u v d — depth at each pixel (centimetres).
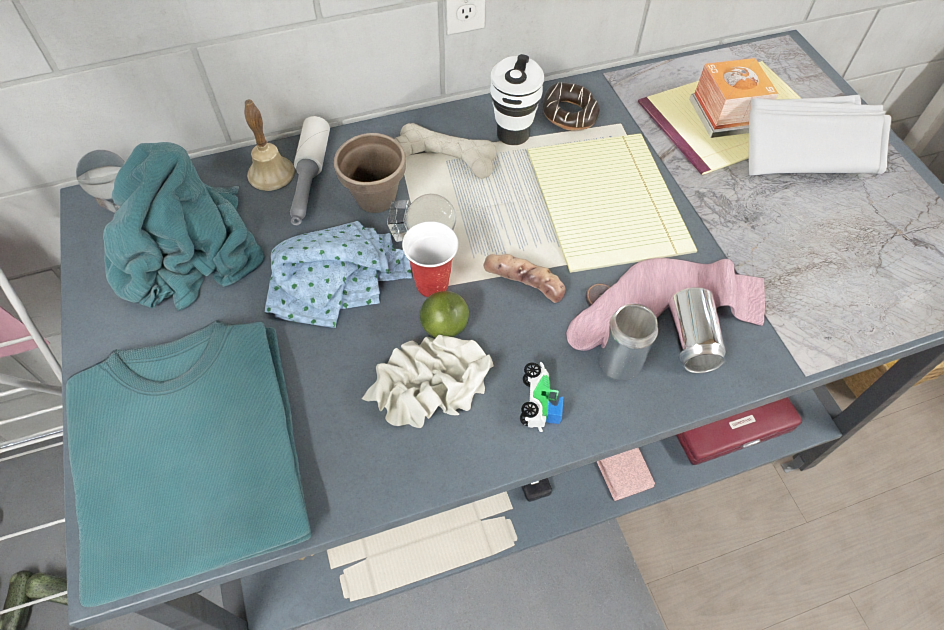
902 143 125.6
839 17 146.3
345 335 101.7
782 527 166.6
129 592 78.0
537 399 92.7
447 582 158.9
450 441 92.8
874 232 113.5
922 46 163.8
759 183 119.2
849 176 120.4
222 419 90.2
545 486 144.0
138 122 112.4
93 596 77.4
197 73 108.8
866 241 112.4
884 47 159.5
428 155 122.0
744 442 147.7
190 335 98.0
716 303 103.3
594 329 101.7
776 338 102.3
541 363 95.2
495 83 112.8
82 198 115.7
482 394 96.7
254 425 89.6
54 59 99.2
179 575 79.2
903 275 108.7
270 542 81.2
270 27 106.6
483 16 117.1
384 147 111.9
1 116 103.5
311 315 102.2
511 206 115.7
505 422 94.4
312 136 117.6
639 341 89.0
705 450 146.3
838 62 158.6
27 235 123.4
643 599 157.3
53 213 121.5
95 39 98.9
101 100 107.0
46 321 143.1
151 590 81.9
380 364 96.1
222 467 86.6
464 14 115.4
